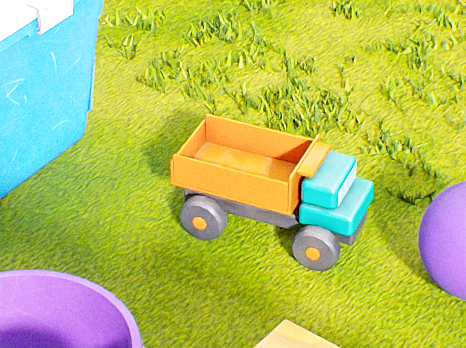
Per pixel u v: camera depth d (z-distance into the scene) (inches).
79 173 109.02
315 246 97.66
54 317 44.48
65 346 45.03
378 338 93.69
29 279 43.75
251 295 97.28
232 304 96.53
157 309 96.16
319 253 97.87
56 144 109.57
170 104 116.86
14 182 106.71
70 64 106.10
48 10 98.14
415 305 96.35
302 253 98.53
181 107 116.48
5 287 43.80
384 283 98.24
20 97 102.19
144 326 94.77
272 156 103.53
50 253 101.11
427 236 93.66
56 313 44.37
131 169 109.41
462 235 91.55
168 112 115.88
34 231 103.18
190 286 98.09
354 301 96.72
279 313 95.76
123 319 42.14
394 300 96.78
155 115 115.53
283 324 69.53
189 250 101.30
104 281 98.57
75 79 107.70
